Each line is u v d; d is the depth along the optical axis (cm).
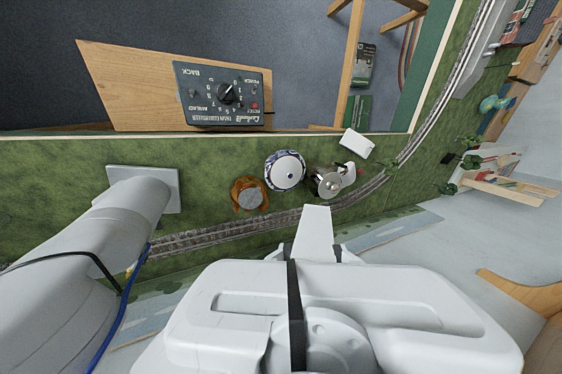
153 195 31.3
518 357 6.5
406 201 93.7
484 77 71.4
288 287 10.1
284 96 119.2
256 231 56.1
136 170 34.4
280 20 98.8
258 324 8.8
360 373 8.0
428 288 10.7
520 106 177.6
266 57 104.3
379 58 136.4
